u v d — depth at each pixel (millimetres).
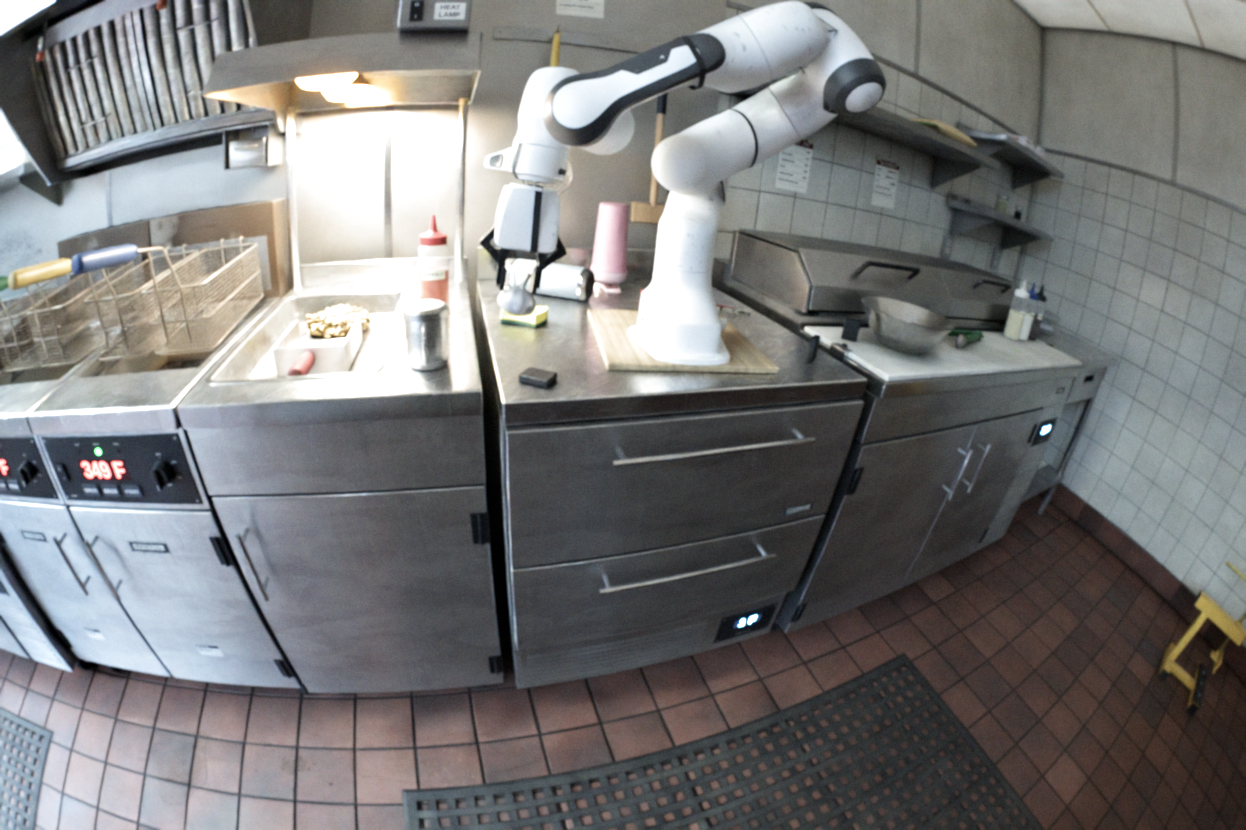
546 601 893
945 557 1411
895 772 900
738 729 1077
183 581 695
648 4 1217
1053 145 1778
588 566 882
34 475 490
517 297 786
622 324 1033
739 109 754
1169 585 1174
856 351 1018
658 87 569
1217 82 631
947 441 1092
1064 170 1753
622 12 1211
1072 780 672
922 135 1345
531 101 671
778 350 1010
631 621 994
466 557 851
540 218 756
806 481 962
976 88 1633
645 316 947
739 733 1065
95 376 672
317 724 940
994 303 1380
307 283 1174
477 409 724
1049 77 1656
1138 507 1453
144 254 905
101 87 640
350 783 818
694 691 1197
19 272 359
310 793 759
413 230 1331
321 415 654
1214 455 1023
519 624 903
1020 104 1738
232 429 626
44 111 565
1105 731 768
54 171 699
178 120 840
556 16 1172
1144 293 1413
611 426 765
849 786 884
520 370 812
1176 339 1250
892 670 1223
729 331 1055
